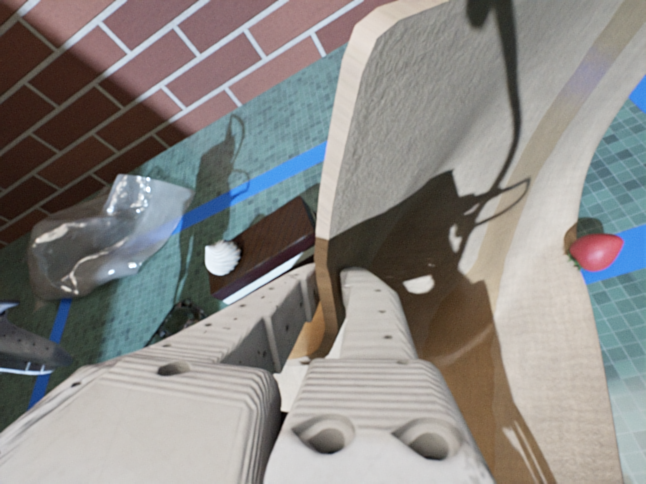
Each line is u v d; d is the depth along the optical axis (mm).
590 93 200
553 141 213
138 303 471
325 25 668
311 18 655
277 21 652
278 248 338
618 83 213
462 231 198
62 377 474
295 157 458
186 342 75
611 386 215
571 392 216
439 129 98
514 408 228
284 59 708
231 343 74
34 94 701
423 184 129
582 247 236
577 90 186
